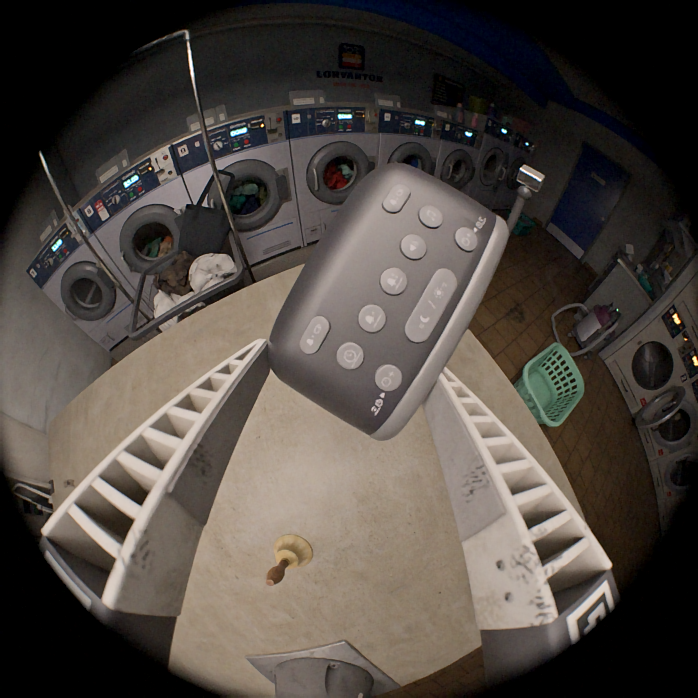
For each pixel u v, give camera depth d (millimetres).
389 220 74
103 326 1003
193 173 776
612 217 1323
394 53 976
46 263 361
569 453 959
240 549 307
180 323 597
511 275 1835
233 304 630
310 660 134
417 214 72
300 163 1082
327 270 79
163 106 671
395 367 80
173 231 942
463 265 74
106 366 1198
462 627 181
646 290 660
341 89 1408
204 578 246
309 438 444
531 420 448
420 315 77
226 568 274
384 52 957
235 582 258
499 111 1830
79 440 347
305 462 418
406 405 82
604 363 1319
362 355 80
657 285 587
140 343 1351
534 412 1136
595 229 1754
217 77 720
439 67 1186
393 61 1102
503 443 54
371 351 81
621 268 859
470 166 1545
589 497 742
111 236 681
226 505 356
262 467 408
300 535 338
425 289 75
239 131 717
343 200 1433
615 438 921
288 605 242
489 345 1402
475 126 1219
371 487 394
